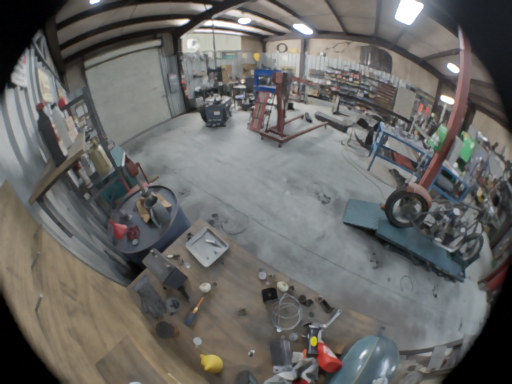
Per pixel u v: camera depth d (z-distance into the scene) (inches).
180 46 141.80
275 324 19.50
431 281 38.92
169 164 115.29
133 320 14.81
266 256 63.63
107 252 30.41
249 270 26.41
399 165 83.37
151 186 43.31
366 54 167.91
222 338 17.91
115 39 76.91
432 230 44.14
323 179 97.21
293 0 82.83
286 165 108.30
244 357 15.64
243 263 27.39
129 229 31.22
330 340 16.27
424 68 100.60
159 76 154.31
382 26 81.37
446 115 111.25
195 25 110.57
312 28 163.37
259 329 19.03
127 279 30.17
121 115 140.55
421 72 113.79
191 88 206.82
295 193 89.02
